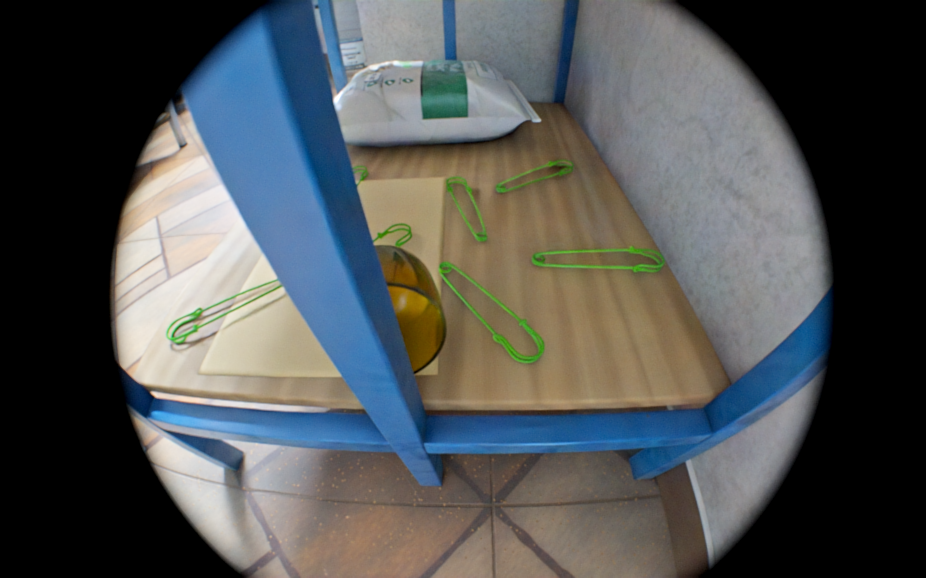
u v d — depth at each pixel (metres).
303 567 0.282
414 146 0.519
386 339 0.127
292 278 0.091
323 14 0.546
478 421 0.232
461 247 0.340
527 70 0.710
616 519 0.316
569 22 0.566
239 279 0.310
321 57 0.066
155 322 0.495
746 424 0.205
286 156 0.063
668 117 0.328
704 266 0.285
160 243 0.654
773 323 0.205
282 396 0.226
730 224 0.249
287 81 0.054
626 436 0.222
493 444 0.221
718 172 0.259
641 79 0.376
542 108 0.657
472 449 0.228
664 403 0.230
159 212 0.752
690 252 0.306
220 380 0.233
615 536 0.304
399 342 0.149
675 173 0.325
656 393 0.227
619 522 0.313
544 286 0.301
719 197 0.260
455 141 0.509
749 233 0.228
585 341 0.259
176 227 0.694
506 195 0.411
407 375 0.167
